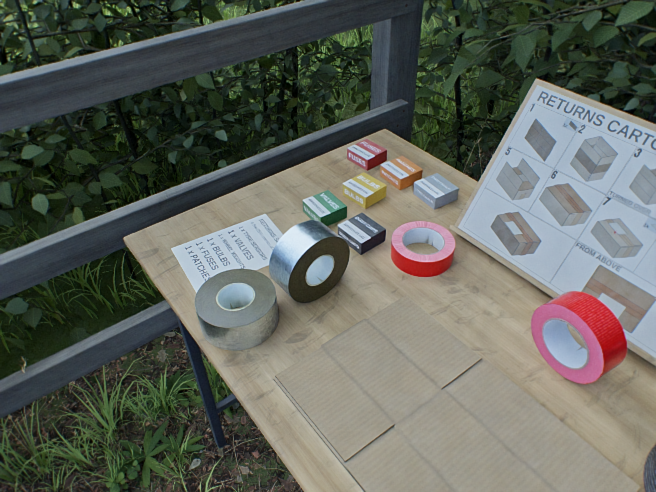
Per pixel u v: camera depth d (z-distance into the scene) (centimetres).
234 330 84.1
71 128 163.6
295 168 128.0
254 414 78.5
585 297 77.9
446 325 90.5
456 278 99.0
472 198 105.2
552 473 70.3
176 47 109.5
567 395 79.9
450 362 83.9
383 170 122.7
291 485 146.4
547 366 83.9
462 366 83.3
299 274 88.5
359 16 134.0
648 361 84.2
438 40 213.1
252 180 140.5
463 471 70.7
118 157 217.6
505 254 99.8
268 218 113.5
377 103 165.5
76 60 100.9
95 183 177.9
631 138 86.3
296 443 74.9
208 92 166.1
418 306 92.9
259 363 85.3
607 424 76.2
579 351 82.8
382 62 155.8
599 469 70.6
